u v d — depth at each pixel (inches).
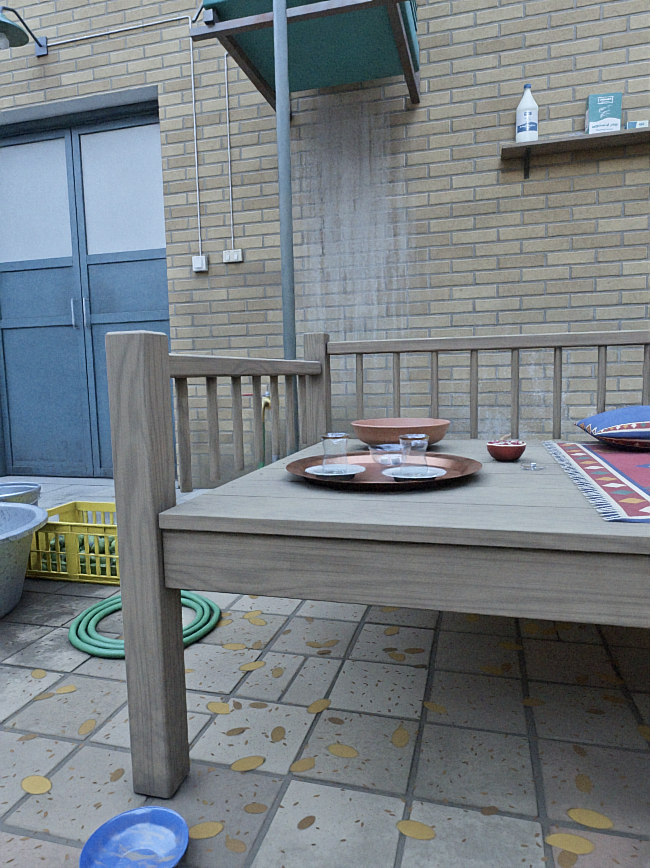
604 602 28.03
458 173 112.40
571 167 107.13
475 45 109.21
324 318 122.43
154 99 133.40
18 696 47.59
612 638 55.29
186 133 126.15
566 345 62.78
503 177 110.36
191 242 128.54
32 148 146.70
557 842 31.61
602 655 52.09
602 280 107.76
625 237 106.02
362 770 37.74
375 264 118.43
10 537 59.47
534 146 103.76
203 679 49.59
